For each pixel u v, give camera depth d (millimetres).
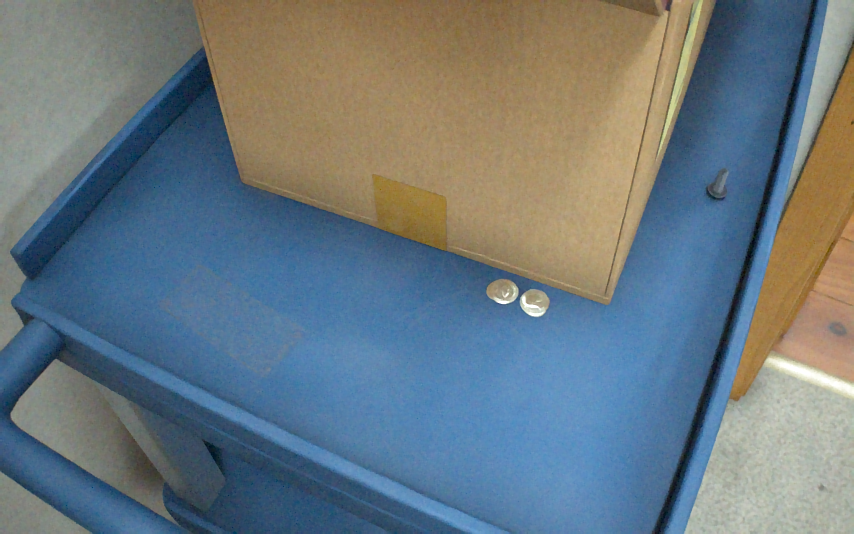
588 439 445
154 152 589
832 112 878
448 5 375
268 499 782
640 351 478
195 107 617
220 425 443
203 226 544
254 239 536
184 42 720
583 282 490
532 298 500
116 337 493
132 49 659
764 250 485
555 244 474
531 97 397
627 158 400
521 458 440
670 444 441
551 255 483
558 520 418
